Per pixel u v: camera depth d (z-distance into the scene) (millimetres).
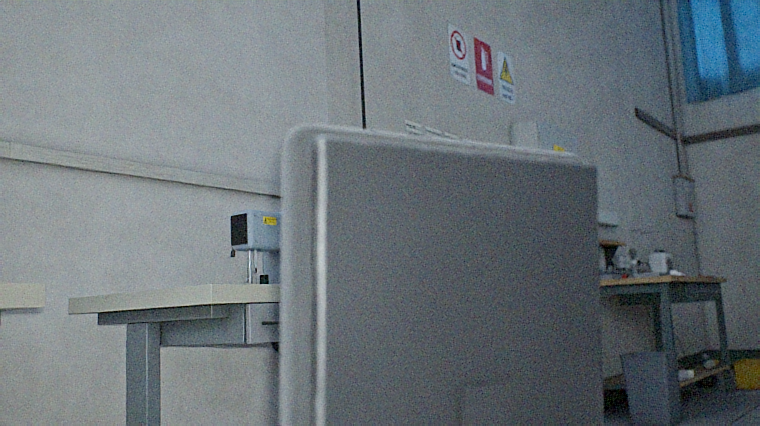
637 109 6196
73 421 1887
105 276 2015
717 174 7204
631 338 5395
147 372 1668
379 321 713
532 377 819
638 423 4085
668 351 4335
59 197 1937
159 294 1580
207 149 2367
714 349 7078
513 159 826
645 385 4069
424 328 742
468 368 770
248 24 2594
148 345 1679
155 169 2164
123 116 2128
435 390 744
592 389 871
